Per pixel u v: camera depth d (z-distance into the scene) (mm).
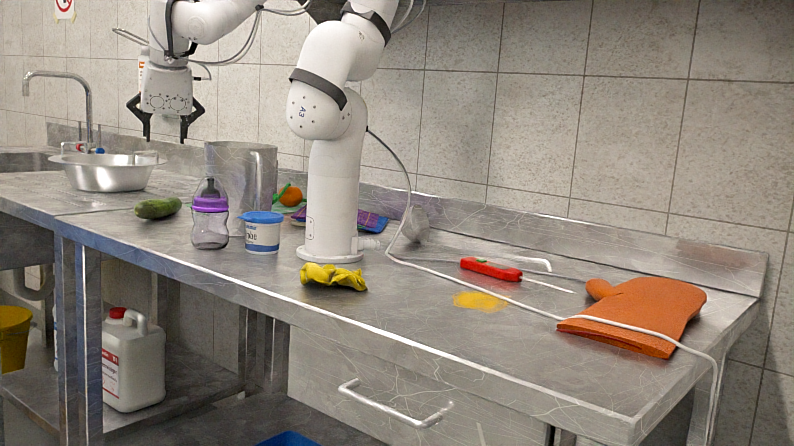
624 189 1309
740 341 1204
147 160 1936
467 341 853
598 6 1304
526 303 1034
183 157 2203
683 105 1224
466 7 1491
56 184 1845
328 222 1192
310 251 1216
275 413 1835
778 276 1155
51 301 2880
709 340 919
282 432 1578
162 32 1262
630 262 1291
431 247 1379
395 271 1170
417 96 1601
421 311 960
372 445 1702
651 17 1243
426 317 935
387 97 1659
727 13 1163
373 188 1686
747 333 1195
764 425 1193
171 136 2269
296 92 1098
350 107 1149
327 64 1066
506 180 1472
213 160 1328
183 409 1854
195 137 2183
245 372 2013
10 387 1881
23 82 2239
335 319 918
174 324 2378
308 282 1046
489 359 798
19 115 3006
